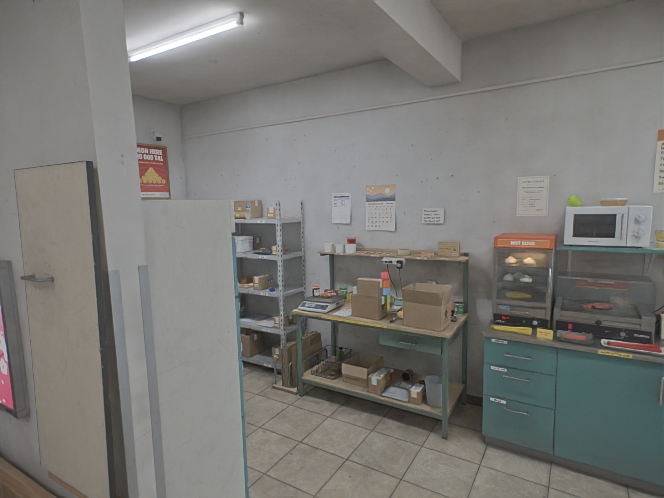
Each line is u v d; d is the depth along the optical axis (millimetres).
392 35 2268
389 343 3143
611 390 2431
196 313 1520
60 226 1173
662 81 2588
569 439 2586
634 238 2482
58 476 1336
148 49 3101
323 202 4043
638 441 2395
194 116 4866
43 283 1264
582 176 2867
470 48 3149
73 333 1195
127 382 1214
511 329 2733
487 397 2826
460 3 2555
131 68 3610
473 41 3132
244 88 4293
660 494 2424
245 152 4509
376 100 3610
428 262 3540
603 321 2558
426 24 2482
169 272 1411
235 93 4478
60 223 1171
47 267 1240
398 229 3651
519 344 2670
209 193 4898
